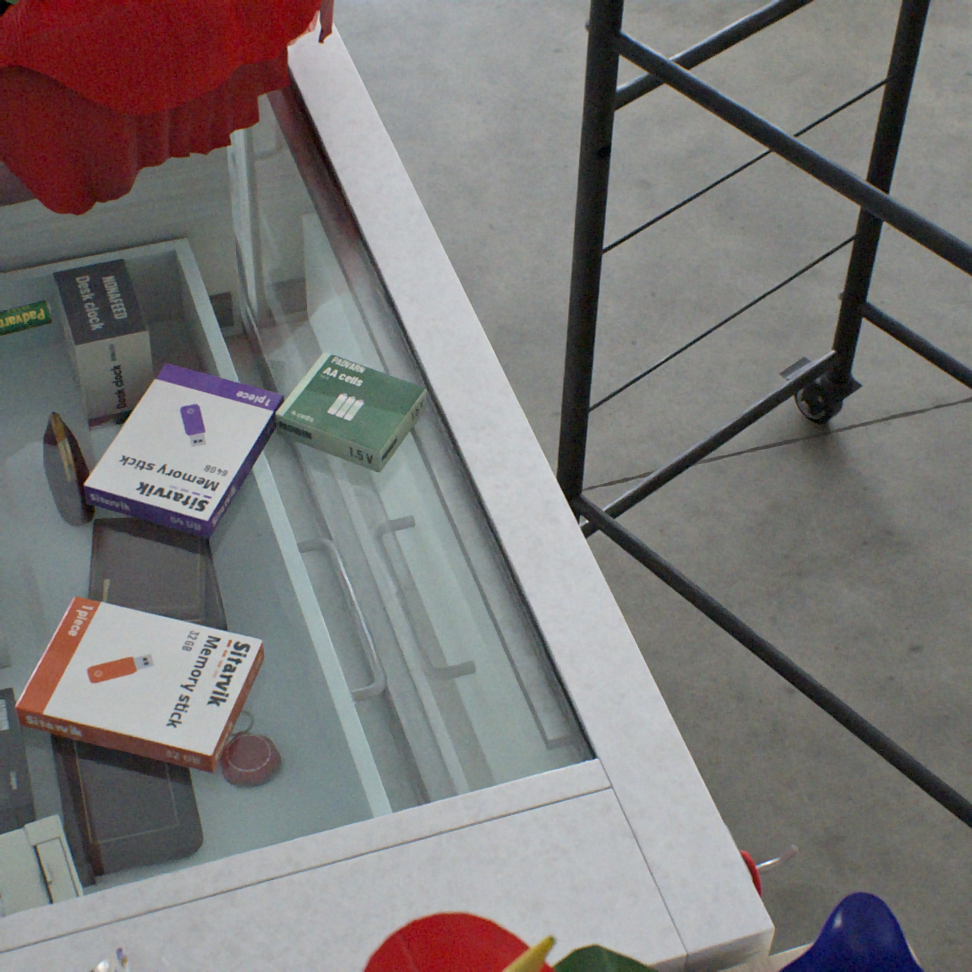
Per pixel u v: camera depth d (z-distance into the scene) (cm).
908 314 270.2
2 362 183.5
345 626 170.7
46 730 103.3
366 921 95.8
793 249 279.0
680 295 272.0
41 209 177.7
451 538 241.1
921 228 156.7
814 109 301.4
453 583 236.2
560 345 264.7
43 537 169.0
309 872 97.6
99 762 150.5
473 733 221.4
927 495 247.4
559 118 298.7
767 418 256.1
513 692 225.4
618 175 289.6
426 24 314.8
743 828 213.6
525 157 292.1
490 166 290.5
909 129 298.5
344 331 265.8
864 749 220.9
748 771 218.6
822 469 250.1
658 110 300.5
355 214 132.1
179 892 96.7
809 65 309.2
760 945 96.7
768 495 246.9
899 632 232.4
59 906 96.1
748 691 226.1
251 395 118.5
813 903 207.5
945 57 311.3
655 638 231.1
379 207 132.6
